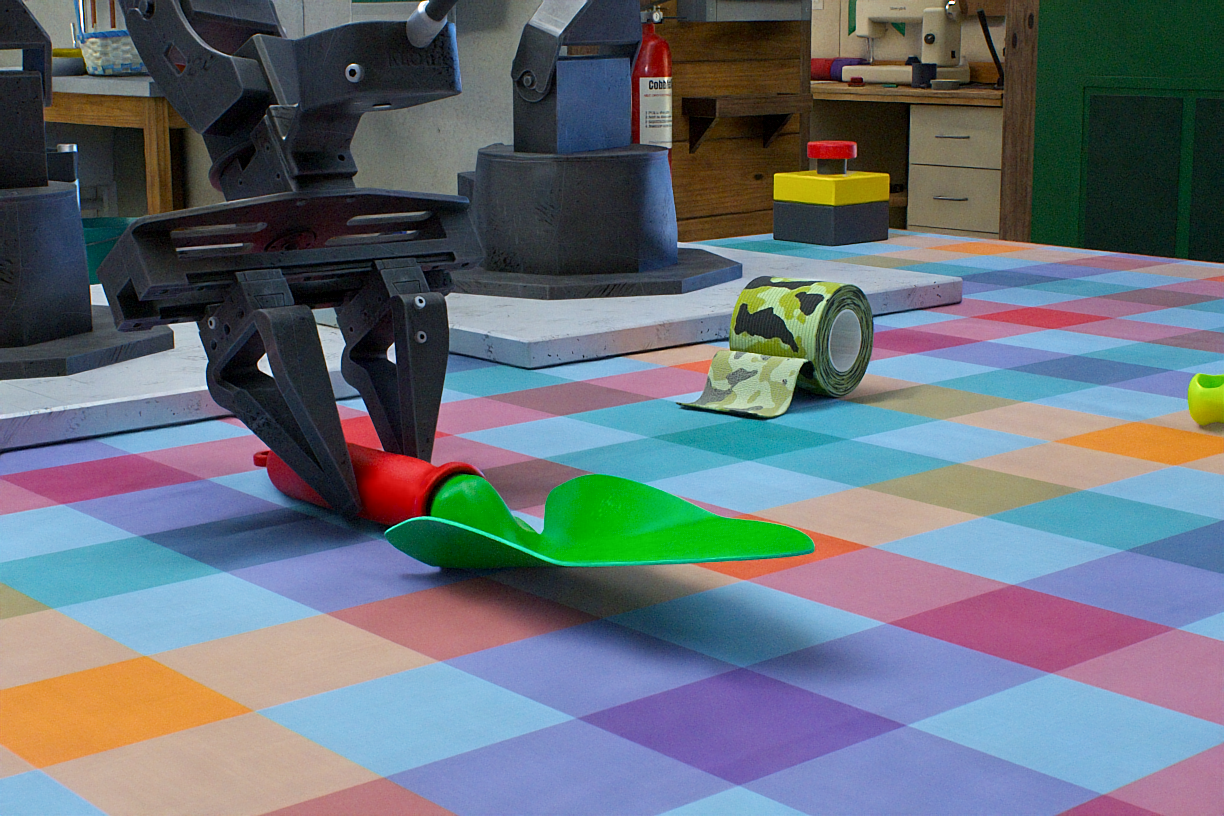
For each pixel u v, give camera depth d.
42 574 0.669
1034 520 0.732
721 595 0.641
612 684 0.557
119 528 0.728
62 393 0.899
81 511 0.753
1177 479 0.794
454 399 0.965
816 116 6.454
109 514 0.749
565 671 0.568
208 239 0.724
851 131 6.584
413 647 0.590
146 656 0.584
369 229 0.773
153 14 0.761
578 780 0.488
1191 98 5.245
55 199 0.986
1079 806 0.470
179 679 0.563
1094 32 5.436
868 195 1.587
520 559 0.623
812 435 0.879
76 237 1.002
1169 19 5.261
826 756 0.503
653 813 0.468
